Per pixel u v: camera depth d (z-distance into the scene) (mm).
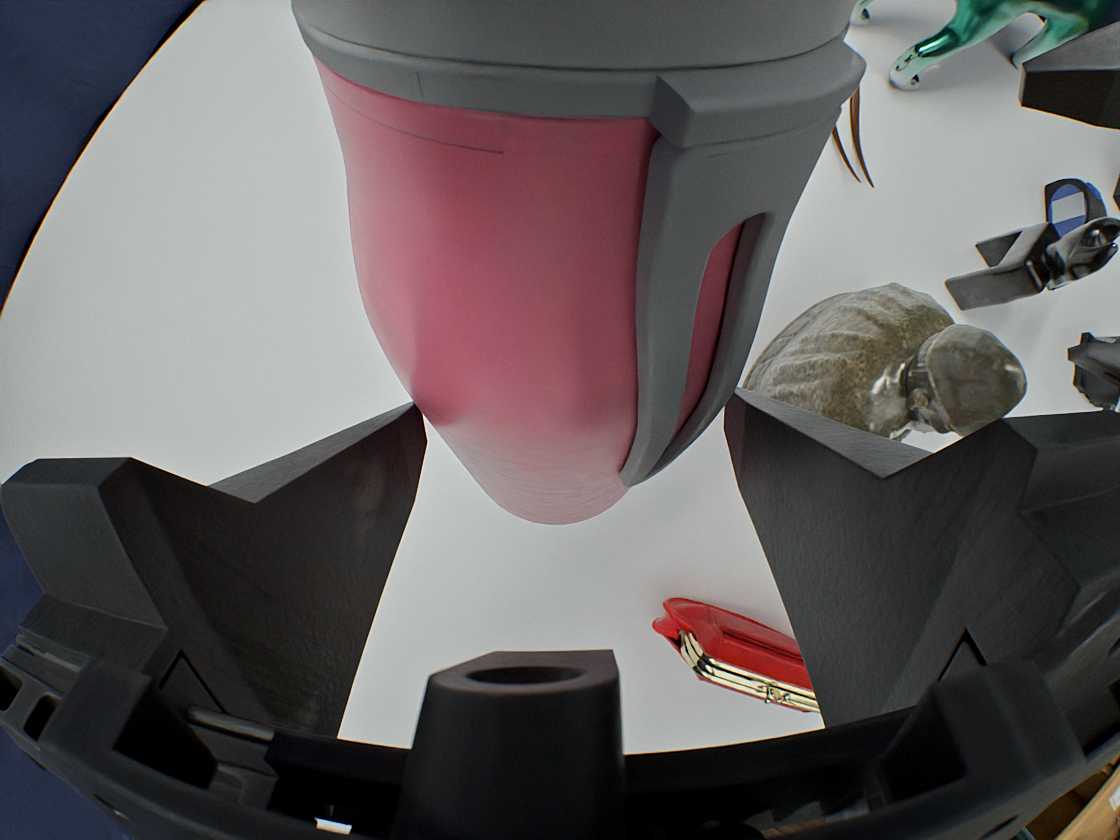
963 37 227
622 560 355
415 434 111
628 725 365
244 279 352
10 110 223
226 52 338
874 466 61
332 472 79
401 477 102
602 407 73
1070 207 277
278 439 359
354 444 86
